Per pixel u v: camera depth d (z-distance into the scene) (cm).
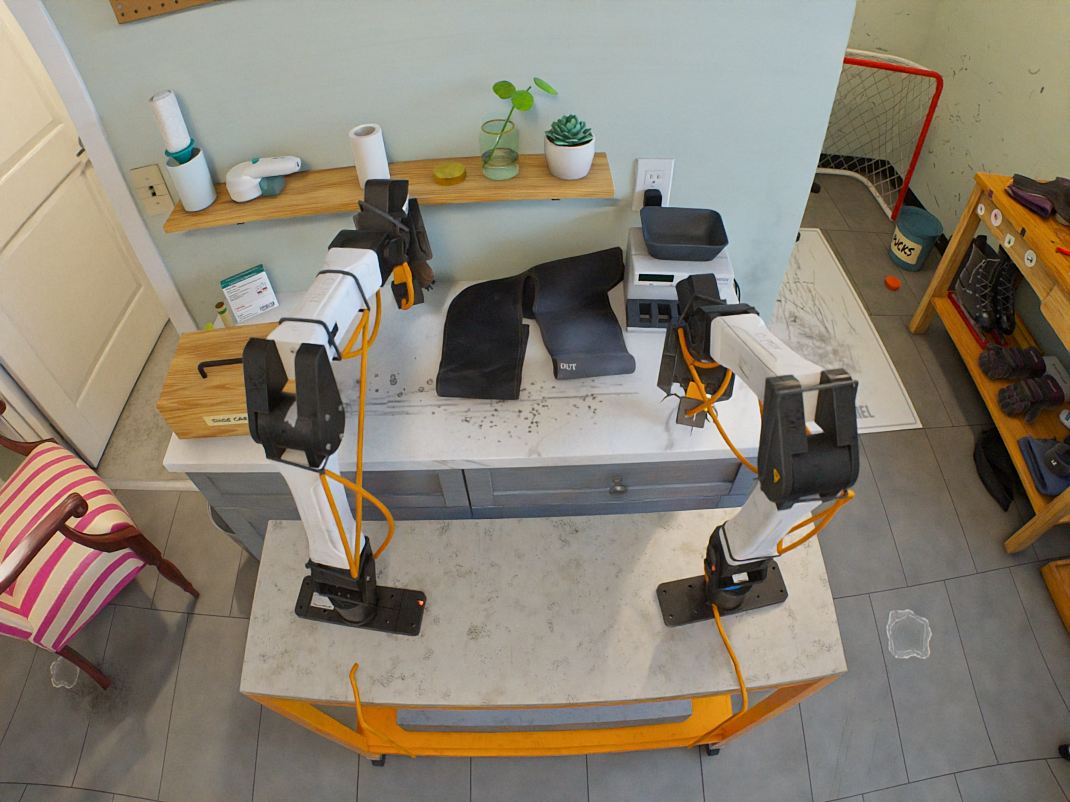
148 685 159.4
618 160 107.5
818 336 239.1
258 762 147.4
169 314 131.5
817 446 58.2
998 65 208.2
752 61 91.2
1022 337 205.2
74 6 76.7
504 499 116.4
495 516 121.6
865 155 301.6
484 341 117.2
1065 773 131.6
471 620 89.8
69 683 157.4
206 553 188.6
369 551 84.4
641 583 92.5
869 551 181.1
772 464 59.4
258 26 84.1
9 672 158.2
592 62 92.7
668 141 104.2
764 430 60.6
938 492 192.2
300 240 119.4
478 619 89.9
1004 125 210.8
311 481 68.4
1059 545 173.9
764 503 66.8
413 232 93.4
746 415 105.4
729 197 113.3
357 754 150.4
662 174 109.0
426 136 103.0
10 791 137.0
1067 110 179.2
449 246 122.3
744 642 85.6
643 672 83.9
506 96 91.4
